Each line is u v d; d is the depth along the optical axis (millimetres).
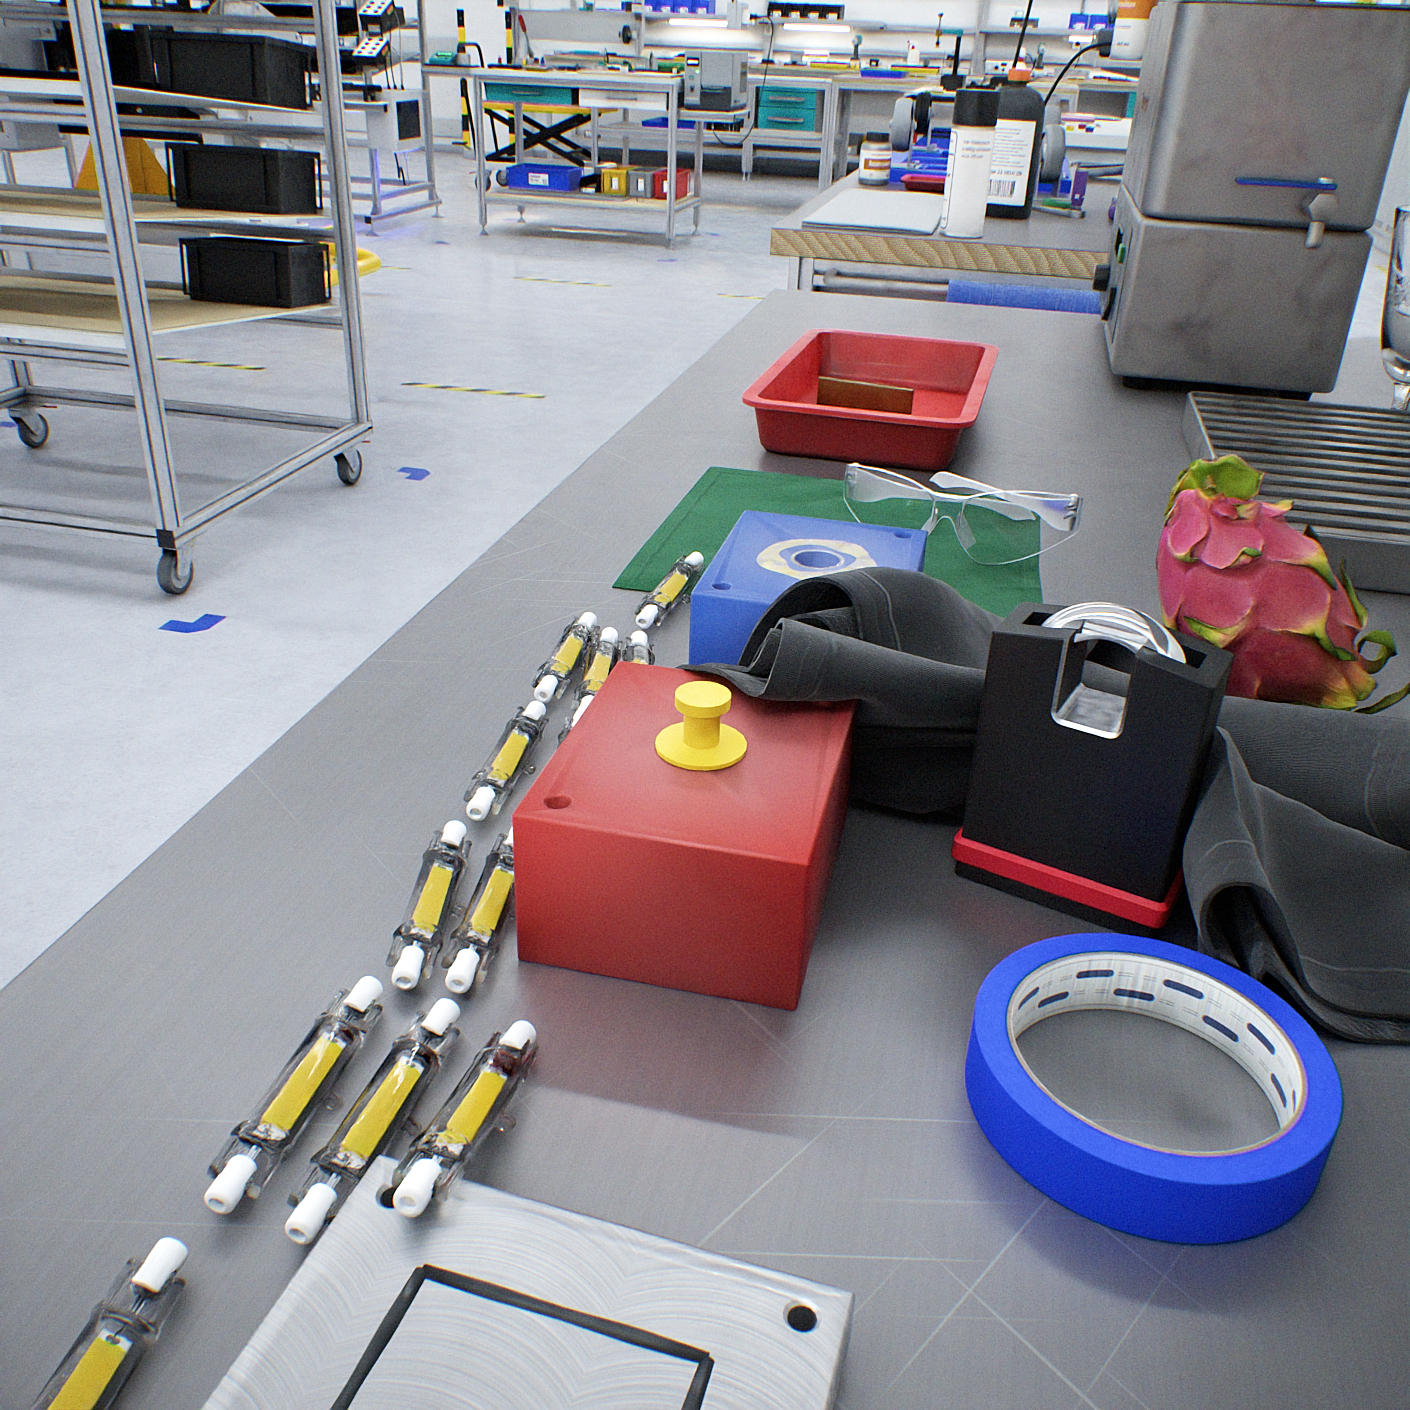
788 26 10811
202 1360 282
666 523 765
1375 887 422
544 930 398
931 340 1066
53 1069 357
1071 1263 313
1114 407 1052
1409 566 701
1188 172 1016
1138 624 397
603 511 782
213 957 402
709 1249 313
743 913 377
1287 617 540
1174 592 564
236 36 2917
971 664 522
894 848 470
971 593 686
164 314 2914
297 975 396
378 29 7144
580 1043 374
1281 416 940
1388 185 8525
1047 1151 326
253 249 3136
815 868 386
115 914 419
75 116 2390
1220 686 394
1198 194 1021
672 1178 332
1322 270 1025
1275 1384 287
